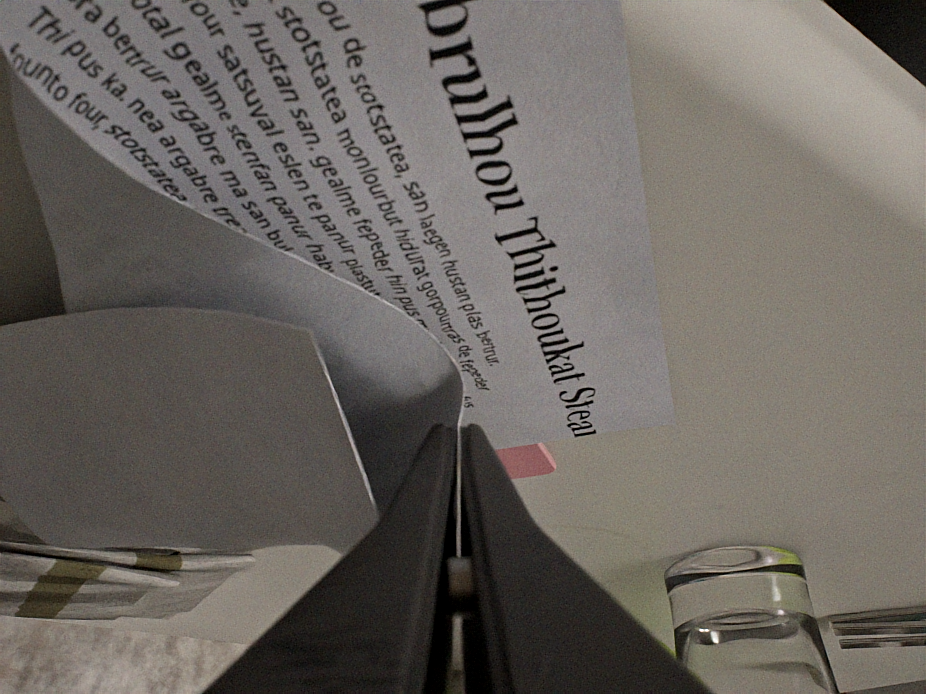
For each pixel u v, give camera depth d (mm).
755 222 126
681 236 128
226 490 117
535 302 140
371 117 104
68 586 251
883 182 119
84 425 129
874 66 117
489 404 169
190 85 100
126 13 89
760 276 138
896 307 146
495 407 170
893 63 125
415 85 100
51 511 149
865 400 176
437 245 125
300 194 114
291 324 104
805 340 155
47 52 87
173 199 81
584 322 146
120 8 88
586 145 110
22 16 82
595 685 57
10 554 217
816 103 108
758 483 217
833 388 172
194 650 367
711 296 142
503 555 74
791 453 200
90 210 87
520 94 102
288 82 100
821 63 107
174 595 290
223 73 99
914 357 161
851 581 299
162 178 113
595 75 100
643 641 61
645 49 98
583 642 61
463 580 76
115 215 86
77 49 89
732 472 210
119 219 86
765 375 167
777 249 131
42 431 136
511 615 65
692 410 180
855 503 230
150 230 87
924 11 354
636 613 338
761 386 171
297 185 113
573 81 101
